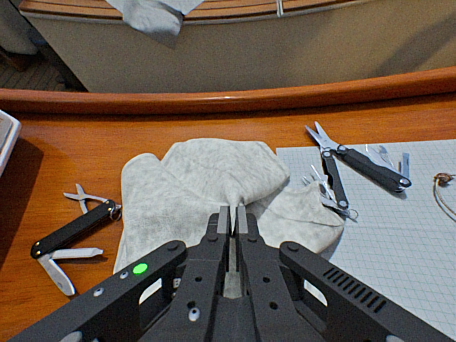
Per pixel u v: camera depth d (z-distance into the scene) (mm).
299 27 1011
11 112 284
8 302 184
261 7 965
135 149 249
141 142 254
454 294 168
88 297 74
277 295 66
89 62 1171
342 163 222
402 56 1154
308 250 95
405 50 1131
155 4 1003
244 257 90
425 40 1103
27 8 1003
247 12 956
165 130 261
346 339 76
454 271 175
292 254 92
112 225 206
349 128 244
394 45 1107
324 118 254
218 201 163
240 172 173
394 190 204
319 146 235
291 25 1003
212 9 992
